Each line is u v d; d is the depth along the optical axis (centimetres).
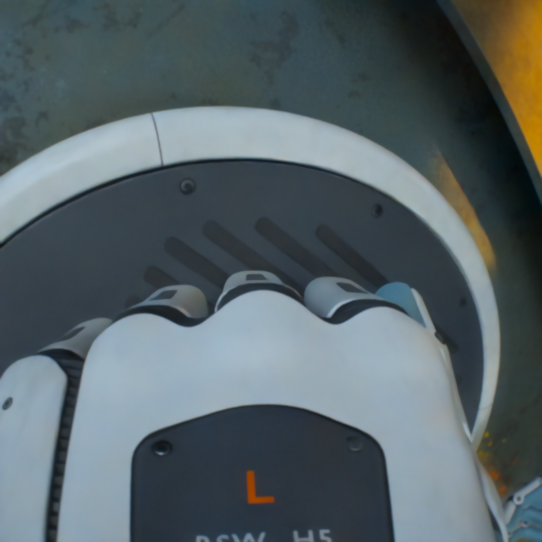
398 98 54.6
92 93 40.6
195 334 6.8
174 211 21.5
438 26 54.3
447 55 56.0
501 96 40.9
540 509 24.7
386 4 50.4
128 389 5.6
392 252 27.3
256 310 7.0
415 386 5.9
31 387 5.6
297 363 6.2
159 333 6.7
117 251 20.8
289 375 5.9
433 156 59.1
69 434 5.1
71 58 38.6
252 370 6.0
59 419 5.2
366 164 24.9
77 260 20.1
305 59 48.4
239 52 45.3
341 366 6.3
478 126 61.4
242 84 46.5
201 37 43.3
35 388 5.5
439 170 60.1
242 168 22.3
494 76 39.3
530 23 39.8
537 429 96.7
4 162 38.6
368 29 50.4
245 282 8.8
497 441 88.0
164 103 43.8
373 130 54.3
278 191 23.3
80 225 19.8
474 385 34.8
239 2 43.6
